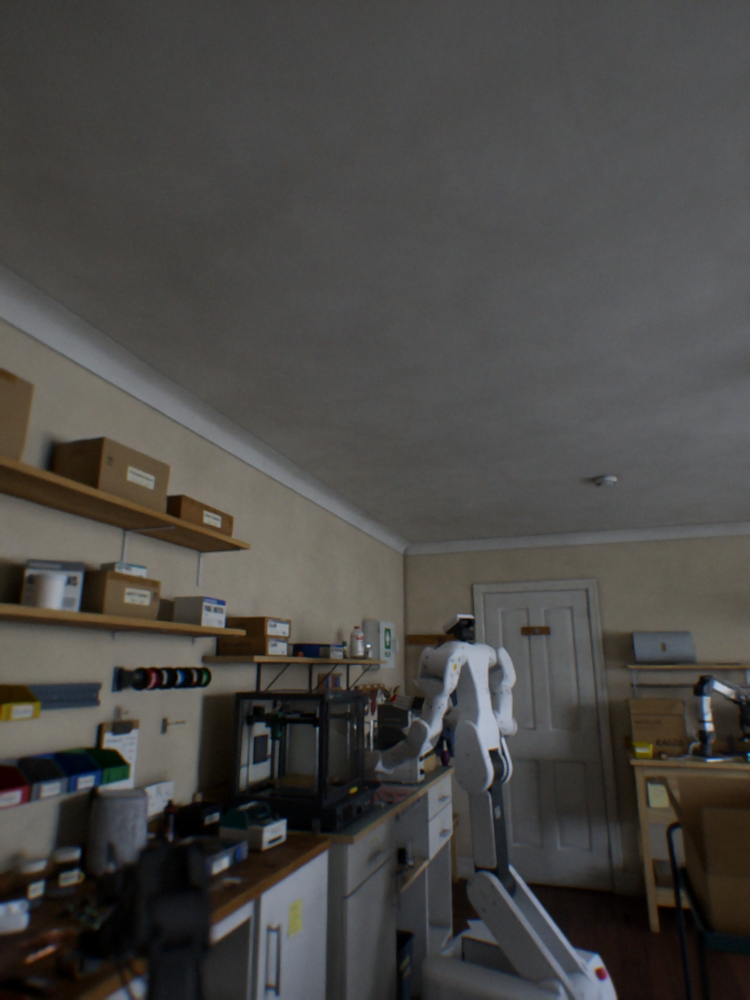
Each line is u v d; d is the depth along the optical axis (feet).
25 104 3.643
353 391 7.448
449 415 8.161
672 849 6.732
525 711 14.790
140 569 6.030
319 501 11.574
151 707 6.777
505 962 7.864
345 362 6.741
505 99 3.620
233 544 7.419
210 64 3.405
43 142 3.908
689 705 13.727
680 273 5.223
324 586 11.520
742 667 12.926
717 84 3.525
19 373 5.519
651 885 11.526
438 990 7.112
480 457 9.791
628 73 3.460
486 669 8.699
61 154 4.000
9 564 5.257
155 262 5.072
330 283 5.355
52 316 5.751
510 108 3.678
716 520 14.014
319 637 11.114
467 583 15.986
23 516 5.431
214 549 7.730
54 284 5.359
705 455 9.713
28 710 4.655
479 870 7.817
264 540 9.505
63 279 5.290
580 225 4.655
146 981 2.401
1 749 5.037
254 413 8.086
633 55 3.358
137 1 3.080
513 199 4.396
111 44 3.293
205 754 7.626
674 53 3.346
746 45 3.302
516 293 5.502
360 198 4.385
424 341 6.310
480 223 4.633
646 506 12.785
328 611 11.597
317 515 11.496
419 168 4.121
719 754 12.693
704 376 7.075
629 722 14.019
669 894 11.430
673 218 4.582
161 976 2.363
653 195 4.358
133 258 5.021
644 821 11.814
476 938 8.149
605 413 8.103
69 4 3.093
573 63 3.403
